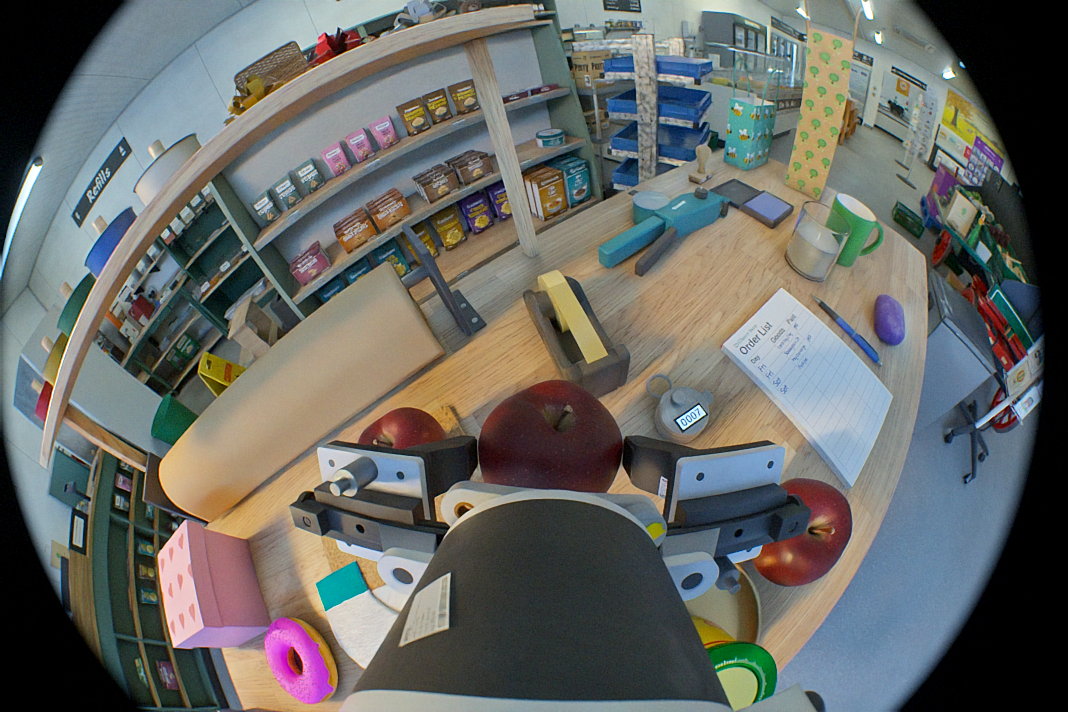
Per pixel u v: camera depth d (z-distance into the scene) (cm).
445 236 178.3
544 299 30.3
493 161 163.2
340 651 17.0
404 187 156.1
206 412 24.6
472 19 13.2
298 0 108.1
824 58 18.2
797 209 39.0
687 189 47.4
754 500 6.8
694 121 86.1
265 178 105.4
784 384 23.2
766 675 5.8
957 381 29.7
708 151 42.8
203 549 17.3
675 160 103.4
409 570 5.9
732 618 13.9
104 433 14.4
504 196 182.6
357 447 9.4
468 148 160.6
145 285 169.0
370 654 16.4
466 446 14.3
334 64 11.3
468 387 32.8
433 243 178.0
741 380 25.7
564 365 27.6
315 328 27.4
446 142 151.0
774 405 23.2
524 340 34.8
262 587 21.3
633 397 27.9
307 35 143.2
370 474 8.3
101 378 79.6
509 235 182.4
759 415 23.2
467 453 14.1
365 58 12.1
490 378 32.8
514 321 36.8
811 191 39.6
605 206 48.0
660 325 31.9
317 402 28.6
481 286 42.0
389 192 140.4
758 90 169.8
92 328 8.4
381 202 134.6
